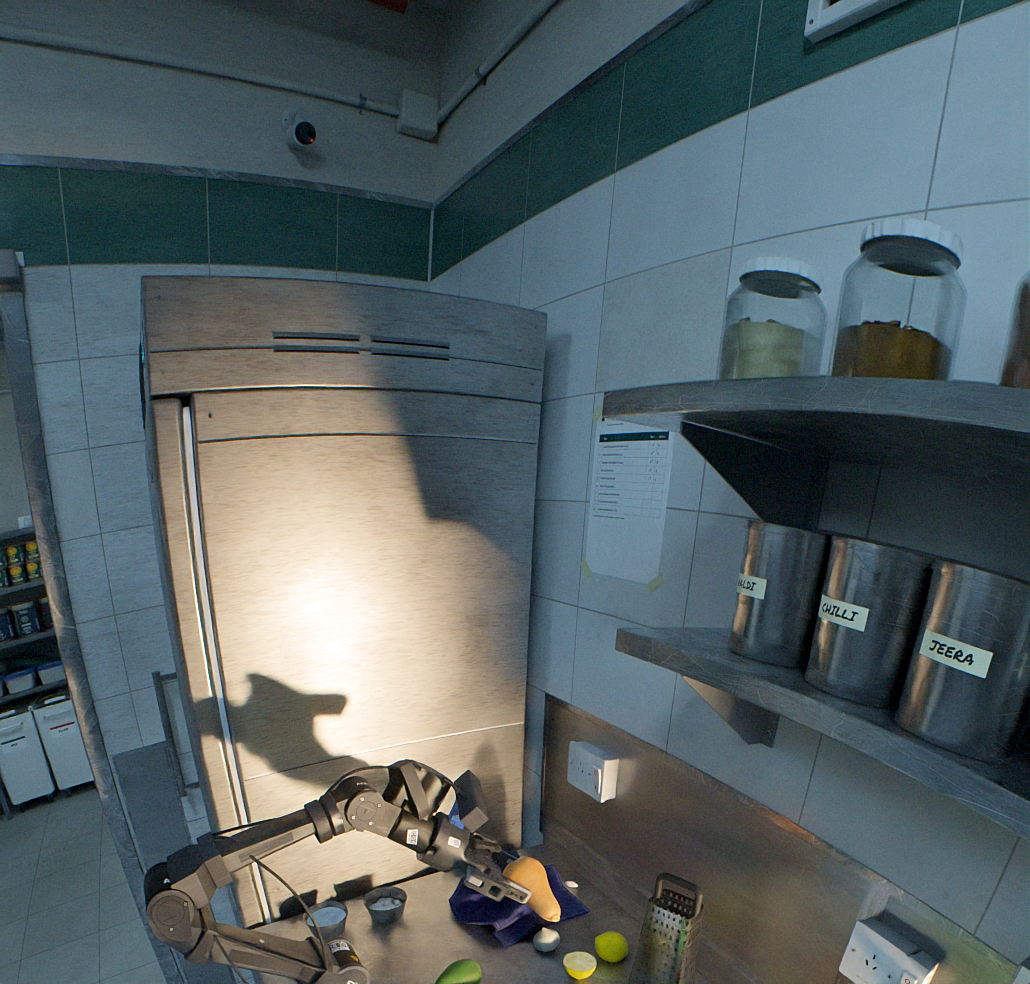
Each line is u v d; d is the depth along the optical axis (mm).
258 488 741
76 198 578
